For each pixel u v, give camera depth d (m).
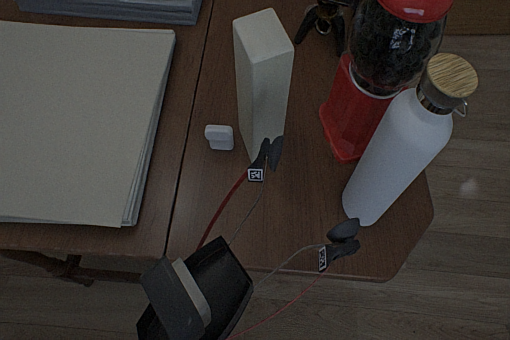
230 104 0.581
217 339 0.243
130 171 0.483
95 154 0.499
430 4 0.308
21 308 1.127
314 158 0.524
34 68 0.592
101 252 0.454
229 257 0.270
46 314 1.115
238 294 0.255
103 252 0.454
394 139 0.308
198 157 0.527
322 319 1.094
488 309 1.104
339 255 0.278
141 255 0.451
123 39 0.628
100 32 0.639
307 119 0.563
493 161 1.384
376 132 0.349
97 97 0.556
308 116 0.566
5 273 1.185
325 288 1.142
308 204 0.485
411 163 0.313
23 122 0.531
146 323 0.248
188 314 0.180
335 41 0.660
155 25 0.690
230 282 0.257
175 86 0.603
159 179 0.508
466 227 1.243
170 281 0.189
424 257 1.190
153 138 0.537
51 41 0.627
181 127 0.557
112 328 1.090
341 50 0.631
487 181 1.338
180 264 0.198
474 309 1.104
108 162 0.492
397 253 0.448
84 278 1.042
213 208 0.483
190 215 0.478
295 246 0.455
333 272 0.437
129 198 0.462
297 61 0.632
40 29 0.644
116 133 0.518
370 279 0.435
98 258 1.205
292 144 0.538
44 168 0.488
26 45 0.622
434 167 1.373
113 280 1.024
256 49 0.346
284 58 0.351
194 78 0.613
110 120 0.531
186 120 0.564
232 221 0.473
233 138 0.545
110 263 1.195
